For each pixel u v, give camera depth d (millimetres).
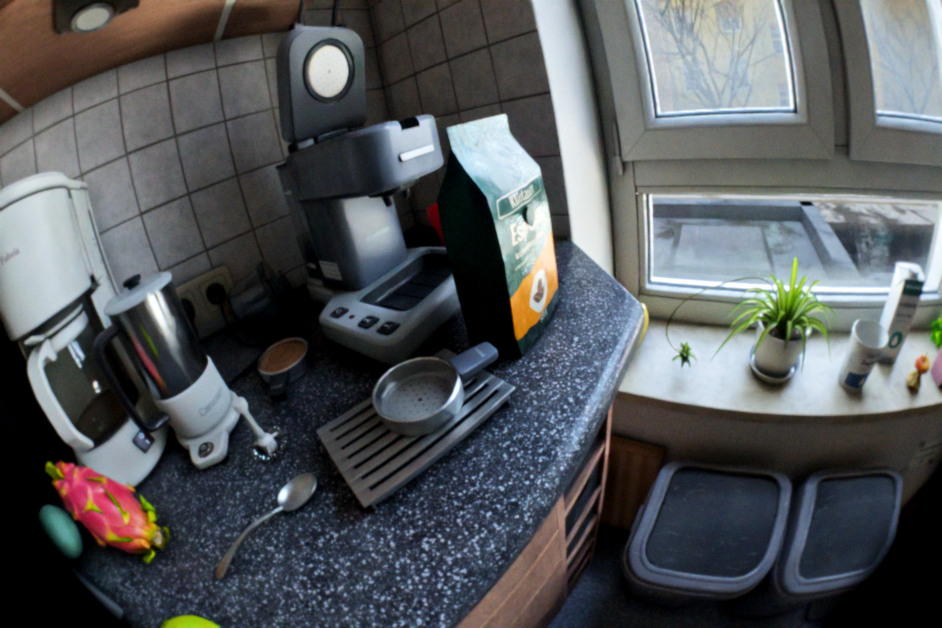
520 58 519
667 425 561
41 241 112
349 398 300
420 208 810
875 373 260
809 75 361
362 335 334
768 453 401
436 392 264
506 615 189
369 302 437
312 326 456
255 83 514
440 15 584
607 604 438
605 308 364
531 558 211
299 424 265
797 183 452
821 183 413
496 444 225
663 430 571
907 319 213
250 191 524
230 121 484
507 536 148
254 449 226
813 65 348
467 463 212
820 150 387
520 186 315
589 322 348
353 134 331
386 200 404
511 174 311
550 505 175
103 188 295
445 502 180
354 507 177
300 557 127
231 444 229
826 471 253
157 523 105
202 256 450
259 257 539
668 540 338
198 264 443
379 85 743
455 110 643
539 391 271
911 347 211
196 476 178
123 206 329
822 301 453
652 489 455
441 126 679
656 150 621
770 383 427
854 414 238
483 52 558
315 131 422
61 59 149
